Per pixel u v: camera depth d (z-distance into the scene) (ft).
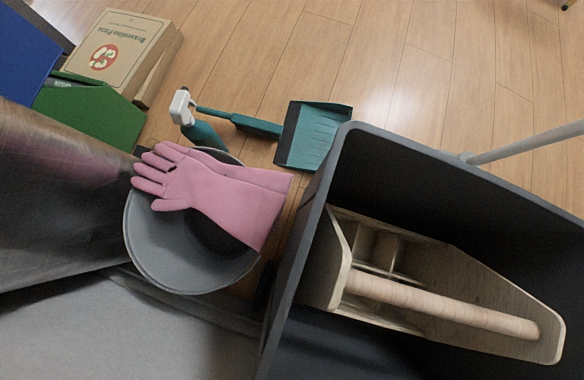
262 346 0.598
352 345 1.237
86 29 2.172
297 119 2.048
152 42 1.817
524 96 2.241
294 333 1.168
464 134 2.119
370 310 1.388
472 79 2.228
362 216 1.247
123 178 1.085
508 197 0.647
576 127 0.634
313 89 2.121
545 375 0.615
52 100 1.100
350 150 0.772
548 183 2.091
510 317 0.629
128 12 1.869
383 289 0.614
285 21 2.234
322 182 0.581
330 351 1.091
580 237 0.647
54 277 0.835
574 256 0.655
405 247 1.672
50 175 0.692
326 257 0.748
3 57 0.787
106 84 1.511
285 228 1.924
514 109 2.202
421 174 0.750
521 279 0.841
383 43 2.239
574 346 0.569
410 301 0.611
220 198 1.068
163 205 1.054
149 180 1.121
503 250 0.981
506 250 0.964
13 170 0.555
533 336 0.606
